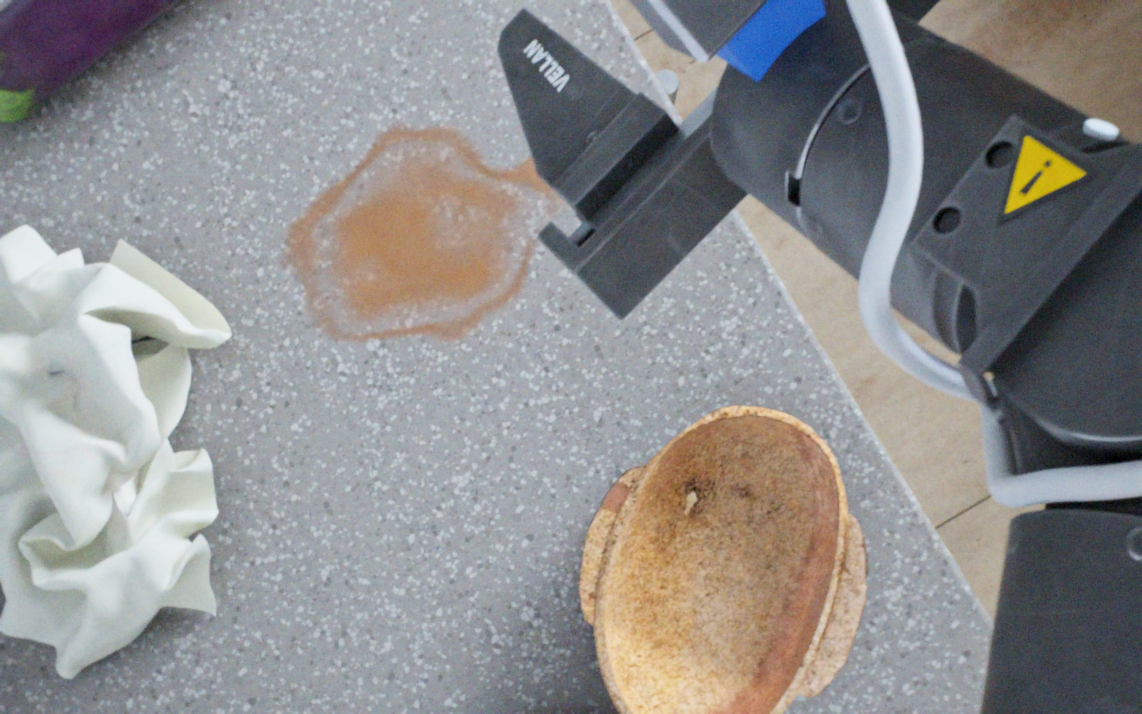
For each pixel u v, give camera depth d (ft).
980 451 4.779
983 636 1.760
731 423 1.720
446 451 1.793
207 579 1.721
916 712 1.748
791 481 1.760
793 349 1.809
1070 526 0.851
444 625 1.764
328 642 1.762
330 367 1.809
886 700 1.750
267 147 1.848
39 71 1.745
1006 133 0.928
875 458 1.790
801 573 1.747
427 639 1.762
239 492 1.788
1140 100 4.941
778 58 1.113
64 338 1.654
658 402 1.801
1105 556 0.829
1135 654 0.804
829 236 1.082
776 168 1.112
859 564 1.669
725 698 1.727
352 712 1.751
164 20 1.871
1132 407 0.819
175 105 1.856
